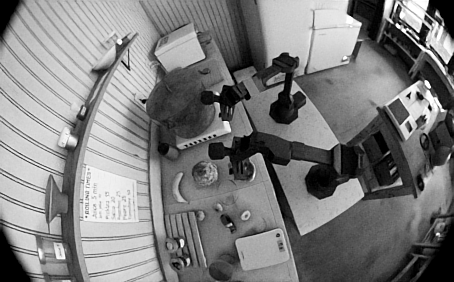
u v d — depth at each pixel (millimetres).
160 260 459
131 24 834
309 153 336
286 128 858
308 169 709
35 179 128
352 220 916
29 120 135
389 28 1237
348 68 1709
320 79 1778
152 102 581
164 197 713
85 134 270
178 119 563
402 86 1170
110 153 491
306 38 1267
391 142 554
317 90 1715
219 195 644
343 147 329
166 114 527
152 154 777
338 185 608
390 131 528
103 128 486
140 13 1007
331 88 1659
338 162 311
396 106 500
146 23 1124
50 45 184
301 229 576
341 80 1660
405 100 505
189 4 1230
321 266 804
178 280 459
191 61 1165
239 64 2232
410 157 372
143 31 1037
